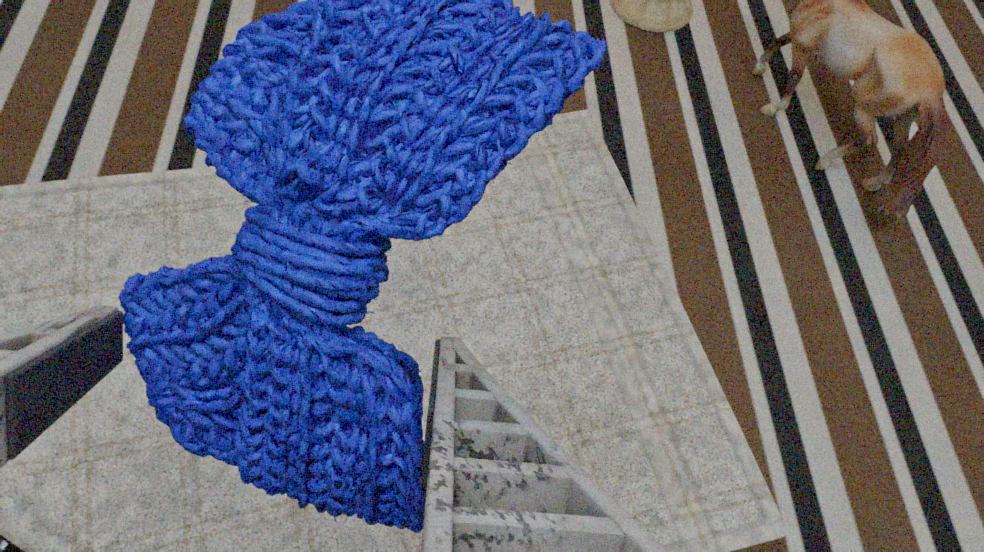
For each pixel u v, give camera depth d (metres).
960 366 0.541
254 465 0.142
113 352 0.146
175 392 0.154
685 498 0.462
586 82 0.664
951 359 0.543
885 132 0.669
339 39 0.120
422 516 0.143
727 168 0.624
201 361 0.150
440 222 0.120
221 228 0.535
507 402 0.121
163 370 0.154
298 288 0.123
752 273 0.567
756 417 0.501
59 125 0.575
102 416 0.452
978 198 0.636
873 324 0.553
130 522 0.421
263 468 0.141
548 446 0.106
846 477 0.485
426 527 0.082
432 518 0.084
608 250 0.560
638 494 0.460
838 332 0.546
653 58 0.691
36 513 0.418
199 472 0.440
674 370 0.510
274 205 0.136
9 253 0.506
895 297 0.569
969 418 0.518
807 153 0.644
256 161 0.139
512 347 0.507
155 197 0.544
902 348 0.544
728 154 0.633
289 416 0.134
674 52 0.699
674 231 0.582
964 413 0.520
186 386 0.154
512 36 0.122
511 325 0.516
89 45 0.625
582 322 0.523
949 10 0.783
